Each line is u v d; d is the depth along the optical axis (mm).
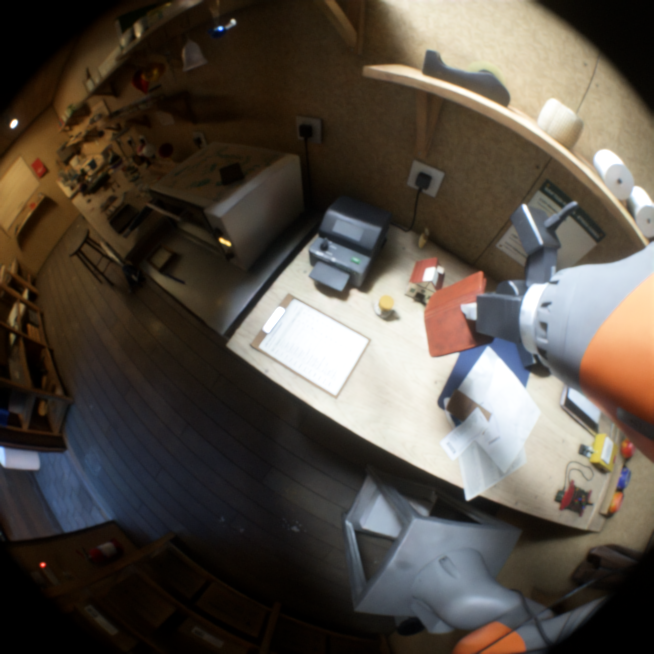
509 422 470
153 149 768
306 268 629
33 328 1292
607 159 109
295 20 203
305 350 546
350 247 552
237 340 558
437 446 468
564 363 112
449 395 506
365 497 1040
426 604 288
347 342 552
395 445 473
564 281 115
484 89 176
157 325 1542
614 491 267
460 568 330
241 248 638
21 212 1072
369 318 578
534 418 472
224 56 332
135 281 968
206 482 1171
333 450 1268
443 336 306
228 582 884
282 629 595
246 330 567
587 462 391
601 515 270
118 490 1064
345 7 149
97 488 1032
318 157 618
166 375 1411
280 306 586
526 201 370
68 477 1000
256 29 235
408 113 367
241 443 1279
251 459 1241
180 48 272
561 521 328
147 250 834
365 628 716
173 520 1042
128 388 1363
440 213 568
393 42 212
